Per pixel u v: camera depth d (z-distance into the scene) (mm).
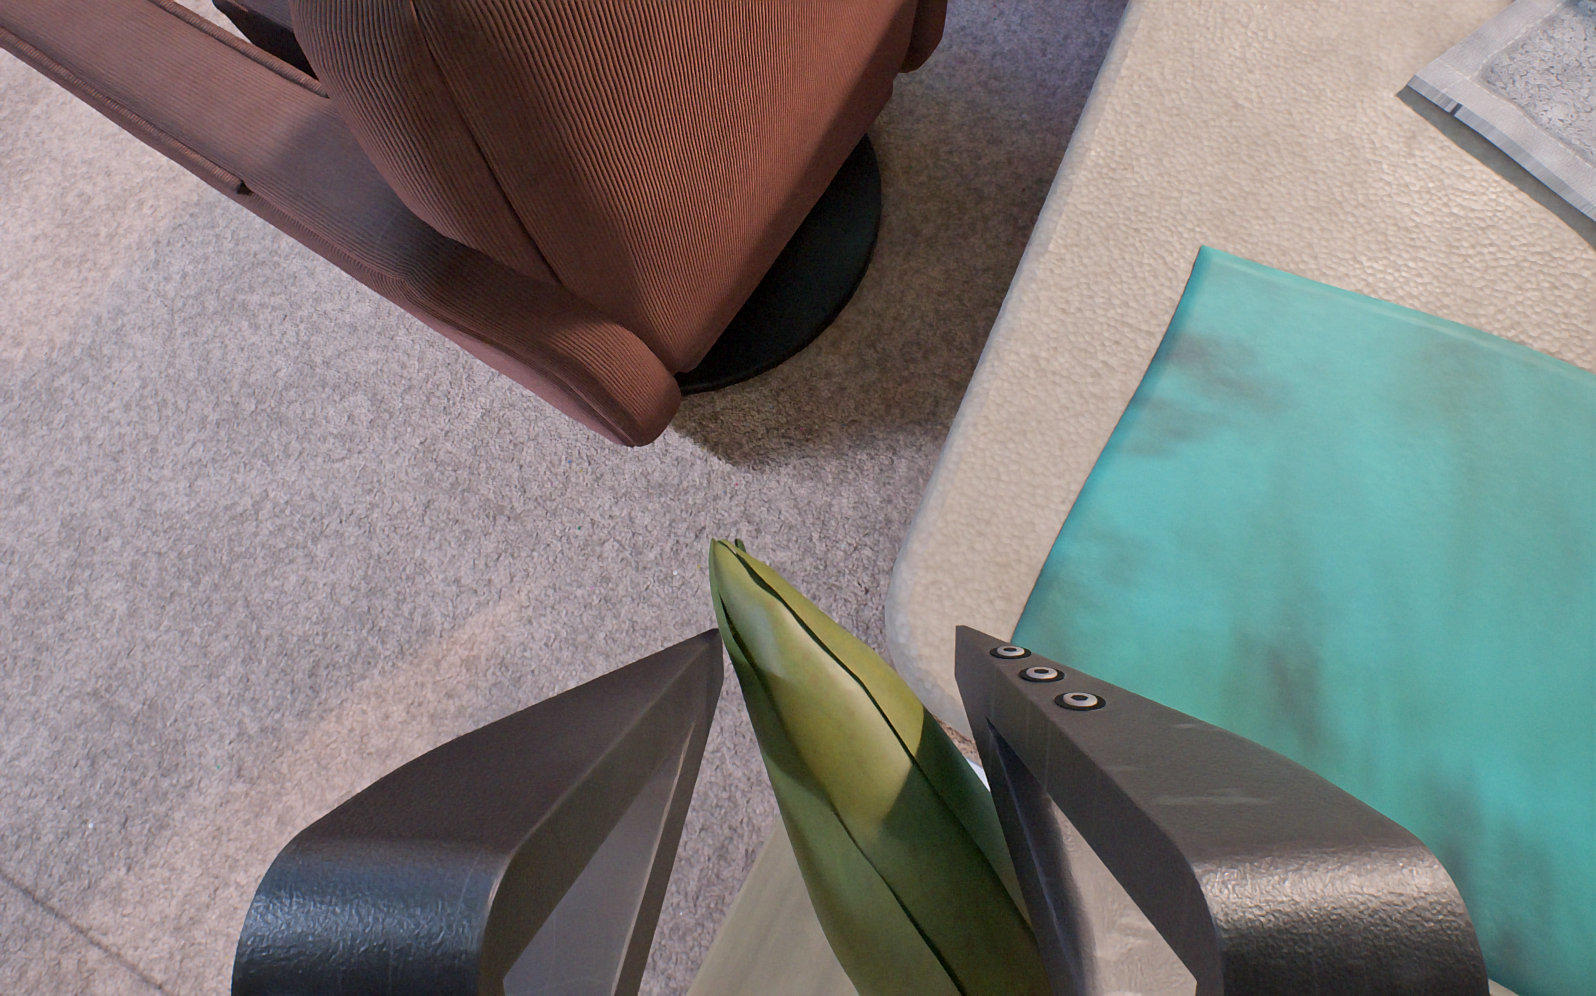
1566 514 189
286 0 717
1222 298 215
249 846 870
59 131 1253
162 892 862
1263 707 180
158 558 994
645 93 427
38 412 1080
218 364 1083
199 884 861
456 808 72
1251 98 236
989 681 117
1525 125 221
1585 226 214
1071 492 201
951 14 1189
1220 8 249
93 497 1030
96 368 1097
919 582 196
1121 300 218
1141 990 88
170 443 1048
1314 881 61
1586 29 230
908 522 934
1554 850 166
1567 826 168
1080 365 212
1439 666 180
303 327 1092
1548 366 201
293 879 64
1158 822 68
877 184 1071
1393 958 59
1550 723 174
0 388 1098
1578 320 205
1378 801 172
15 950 854
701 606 920
